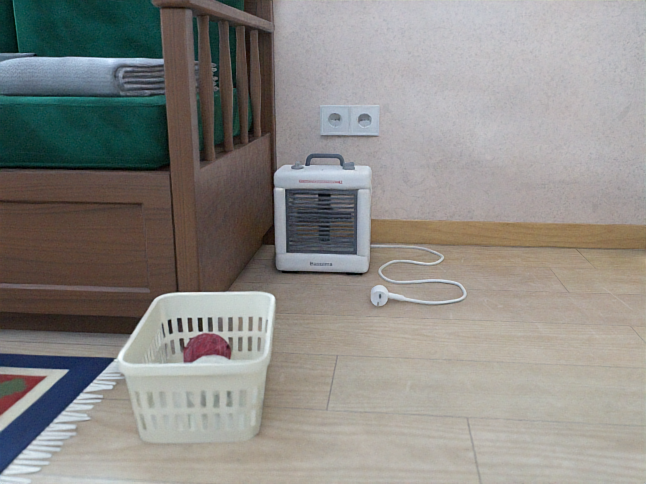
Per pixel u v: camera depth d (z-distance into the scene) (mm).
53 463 820
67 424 911
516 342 1183
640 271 1598
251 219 1544
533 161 1771
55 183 1088
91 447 855
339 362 1103
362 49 1740
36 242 1128
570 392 999
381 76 1753
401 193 1831
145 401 841
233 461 824
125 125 1055
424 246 1826
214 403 913
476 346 1166
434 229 1836
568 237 1803
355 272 1563
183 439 864
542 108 1732
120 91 1088
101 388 1008
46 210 1110
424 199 1829
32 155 1088
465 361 1106
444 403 967
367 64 1749
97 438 876
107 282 1134
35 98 1092
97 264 1127
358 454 839
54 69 1104
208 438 865
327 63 1759
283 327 1253
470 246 1826
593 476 793
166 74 1021
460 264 1657
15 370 1062
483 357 1121
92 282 1137
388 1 1702
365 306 1364
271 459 828
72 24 1595
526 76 1715
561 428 899
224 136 1347
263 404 965
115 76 1074
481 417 928
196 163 1072
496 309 1346
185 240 1090
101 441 869
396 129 1786
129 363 824
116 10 1575
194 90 1051
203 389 838
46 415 924
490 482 782
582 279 1537
